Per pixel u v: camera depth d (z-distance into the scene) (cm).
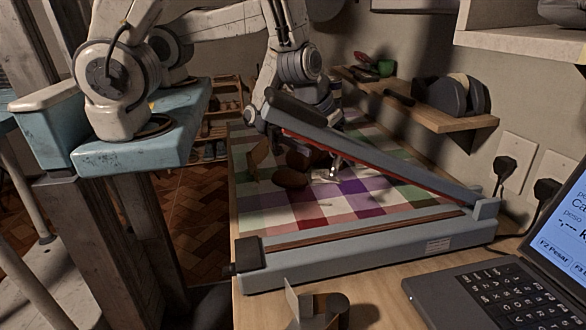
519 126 61.9
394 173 50.4
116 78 44.8
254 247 53.0
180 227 208.4
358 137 109.9
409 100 74.8
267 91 40.3
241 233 66.2
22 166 263.3
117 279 70.9
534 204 60.2
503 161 62.8
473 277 50.4
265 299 51.2
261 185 83.1
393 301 49.7
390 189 78.8
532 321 43.2
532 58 57.2
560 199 48.9
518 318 43.7
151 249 105.0
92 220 62.6
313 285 53.3
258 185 82.7
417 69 93.0
